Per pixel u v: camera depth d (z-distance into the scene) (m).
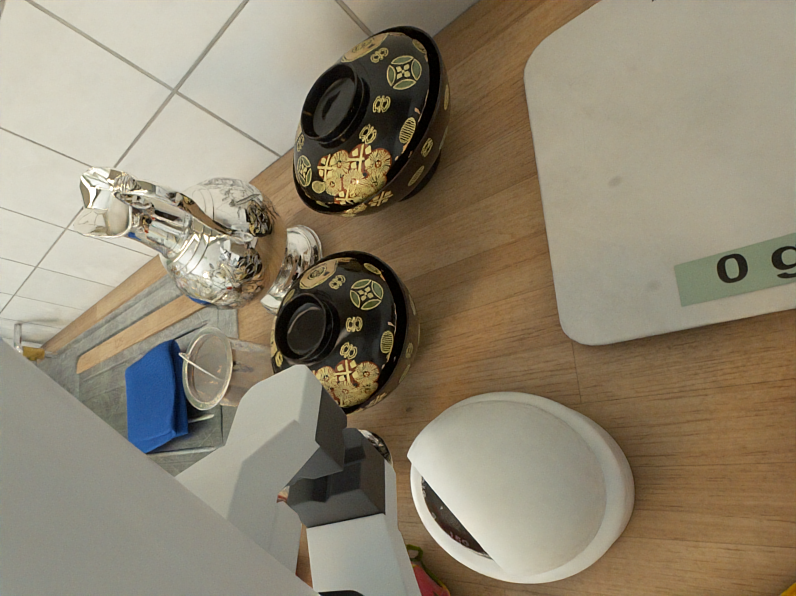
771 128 0.221
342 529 0.091
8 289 0.853
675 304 0.243
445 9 0.360
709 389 0.244
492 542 0.231
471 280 0.345
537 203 0.314
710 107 0.238
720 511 0.238
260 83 0.422
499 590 0.316
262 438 0.068
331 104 0.332
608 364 0.278
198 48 0.385
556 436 0.231
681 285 0.242
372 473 0.089
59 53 0.384
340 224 0.448
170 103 0.440
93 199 0.391
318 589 0.091
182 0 0.345
